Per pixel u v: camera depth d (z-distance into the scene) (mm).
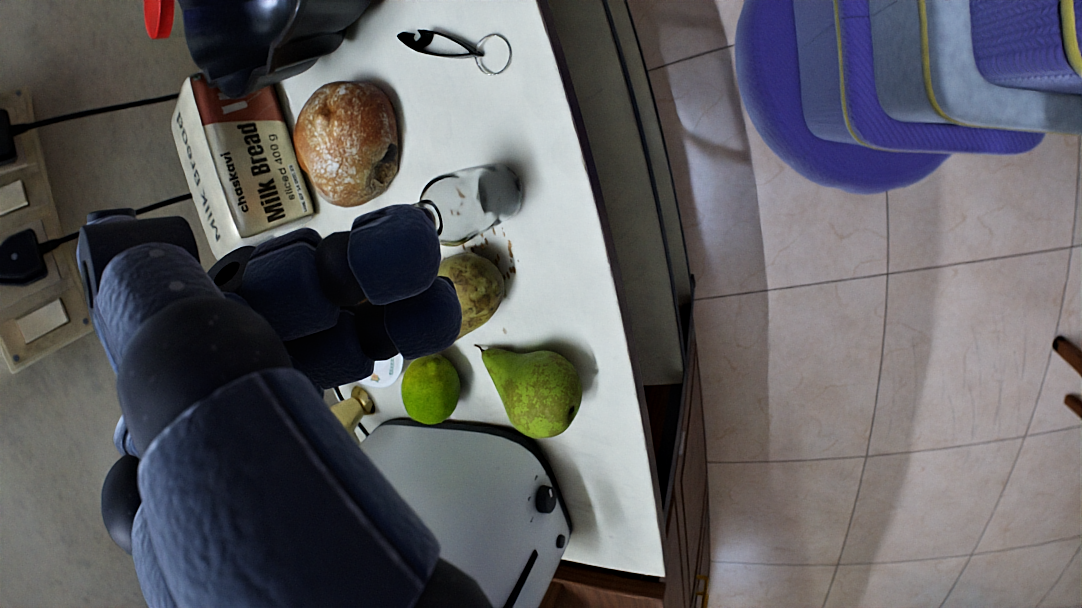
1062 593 528
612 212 573
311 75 296
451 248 298
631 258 588
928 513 836
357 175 261
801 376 940
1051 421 527
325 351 76
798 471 1046
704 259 964
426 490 294
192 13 229
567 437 322
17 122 172
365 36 255
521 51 211
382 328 80
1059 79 105
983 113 193
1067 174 376
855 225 735
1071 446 488
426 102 255
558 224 248
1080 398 455
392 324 78
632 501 318
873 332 793
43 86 197
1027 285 512
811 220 789
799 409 976
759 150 792
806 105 555
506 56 217
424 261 69
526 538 288
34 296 193
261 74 200
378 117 249
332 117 235
